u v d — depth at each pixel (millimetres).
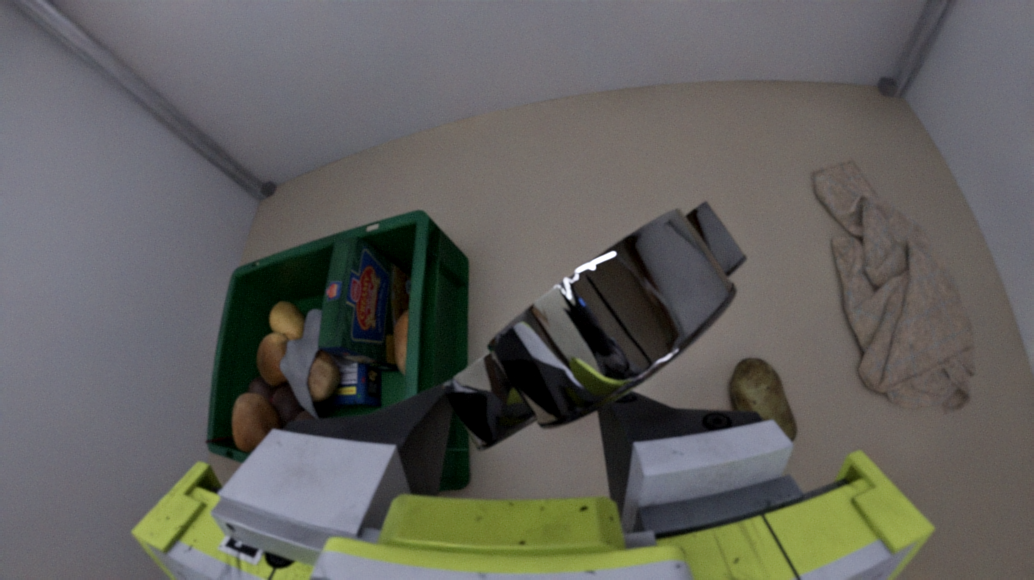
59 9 206
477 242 519
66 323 294
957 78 258
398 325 426
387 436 86
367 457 75
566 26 454
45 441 228
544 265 477
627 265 72
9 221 207
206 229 612
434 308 392
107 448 325
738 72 488
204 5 315
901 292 288
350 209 631
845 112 425
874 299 304
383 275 451
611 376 71
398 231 422
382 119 618
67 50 246
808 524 54
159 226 492
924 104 347
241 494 56
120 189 397
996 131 219
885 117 397
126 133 394
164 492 409
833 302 349
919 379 253
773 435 71
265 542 51
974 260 277
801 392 329
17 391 204
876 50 357
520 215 516
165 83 416
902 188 354
